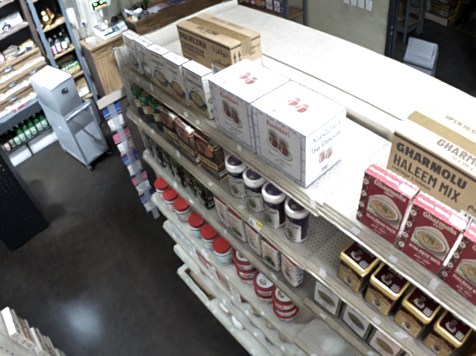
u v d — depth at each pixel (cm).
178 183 180.5
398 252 81.6
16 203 300.3
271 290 156.5
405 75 129.3
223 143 121.2
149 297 279.1
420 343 85.3
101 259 307.8
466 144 78.3
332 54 143.7
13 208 300.1
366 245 87.3
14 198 296.5
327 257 107.9
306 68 137.2
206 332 255.6
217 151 127.3
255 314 187.6
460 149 77.3
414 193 72.0
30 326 262.5
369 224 86.5
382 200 78.1
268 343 205.7
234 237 155.2
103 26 426.0
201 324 260.3
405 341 87.5
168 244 314.0
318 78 132.0
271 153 104.5
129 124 444.1
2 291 287.3
